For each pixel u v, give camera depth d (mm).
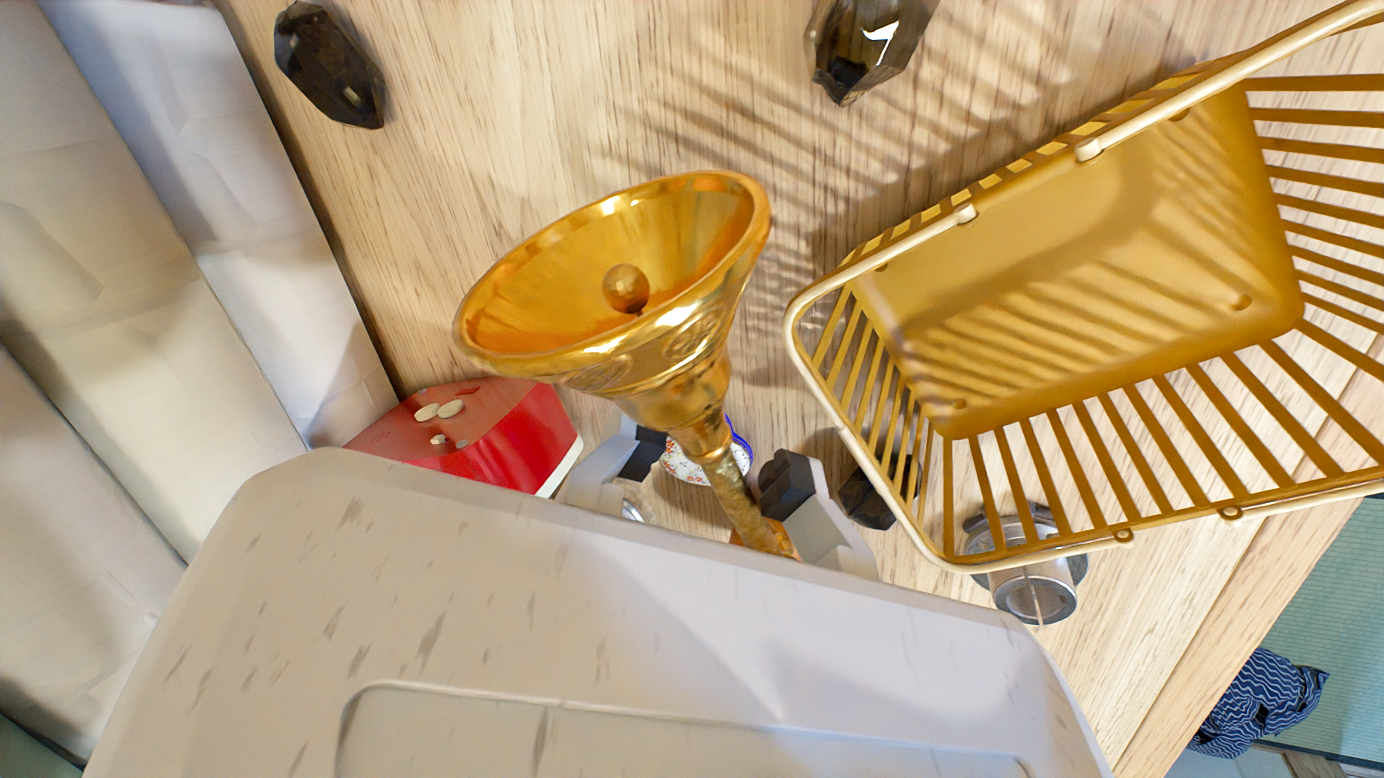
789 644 119
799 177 240
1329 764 1384
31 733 240
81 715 227
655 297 152
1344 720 1320
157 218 233
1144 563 299
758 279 270
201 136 250
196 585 79
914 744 119
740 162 243
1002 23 196
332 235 323
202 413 250
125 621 230
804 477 174
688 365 118
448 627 90
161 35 234
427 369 361
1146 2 183
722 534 372
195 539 262
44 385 214
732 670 109
